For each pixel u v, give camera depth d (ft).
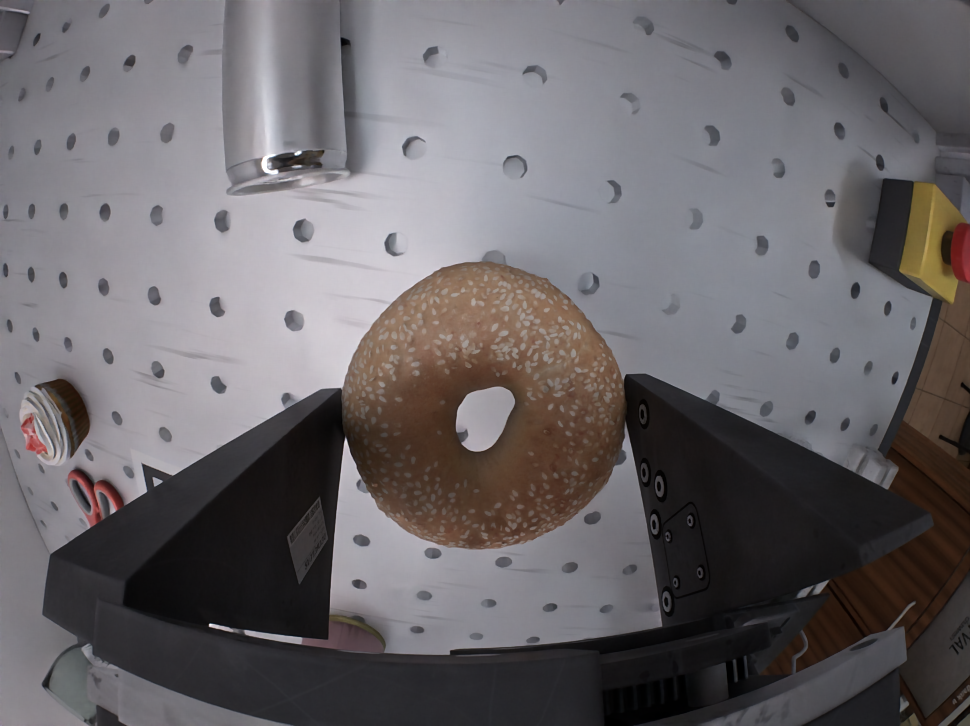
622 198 0.689
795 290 0.750
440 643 1.087
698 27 0.567
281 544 0.257
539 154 0.662
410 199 0.683
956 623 1.354
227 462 0.235
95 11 0.453
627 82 0.615
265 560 0.231
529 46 0.593
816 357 0.805
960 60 0.274
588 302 0.753
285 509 0.271
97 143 0.587
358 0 0.548
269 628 0.216
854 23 0.446
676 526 0.293
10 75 0.444
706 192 0.683
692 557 0.262
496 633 1.073
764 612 0.890
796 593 0.947
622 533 0.947
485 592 1.004
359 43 0.580
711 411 0.288
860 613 2.516
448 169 0.668
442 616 1.038
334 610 1.030
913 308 0.766
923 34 0.308
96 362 0.759
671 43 0.584
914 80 0.469
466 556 0.954
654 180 0.677
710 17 0.557
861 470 0.863
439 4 0.560
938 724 0.905
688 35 0.575
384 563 0.960
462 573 0.975
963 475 2.224
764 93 0.608
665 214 0.699
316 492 0.332
